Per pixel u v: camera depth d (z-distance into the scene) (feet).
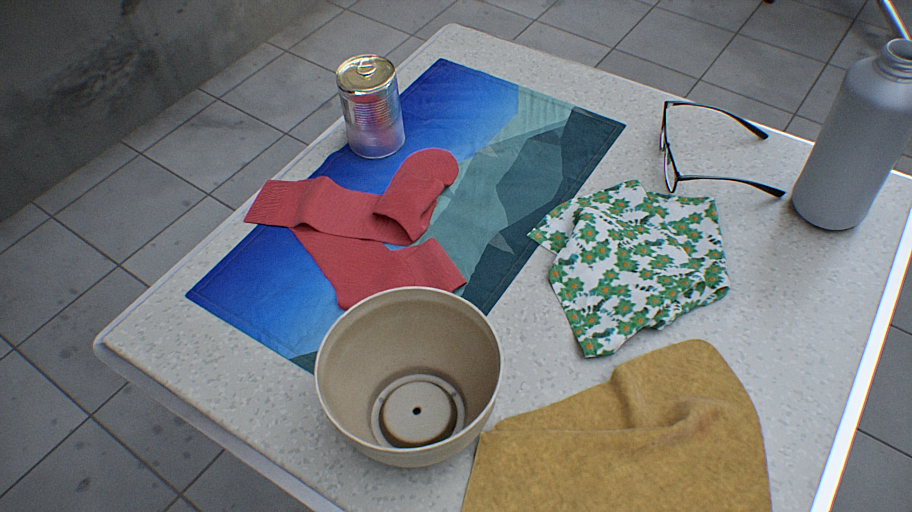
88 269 5.801
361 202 2.840
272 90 7.234
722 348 2.371
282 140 6.736
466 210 2.806
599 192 2.842
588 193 2.848
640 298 2.413
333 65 7.469
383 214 2.708
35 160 6.183
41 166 6.255
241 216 2.832
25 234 6.077
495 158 2.991
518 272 2.602
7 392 5.087
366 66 2.845
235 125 6.901
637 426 2.165
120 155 6.683
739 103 6.860
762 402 2.240
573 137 3.059
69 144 6.388
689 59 7.333
